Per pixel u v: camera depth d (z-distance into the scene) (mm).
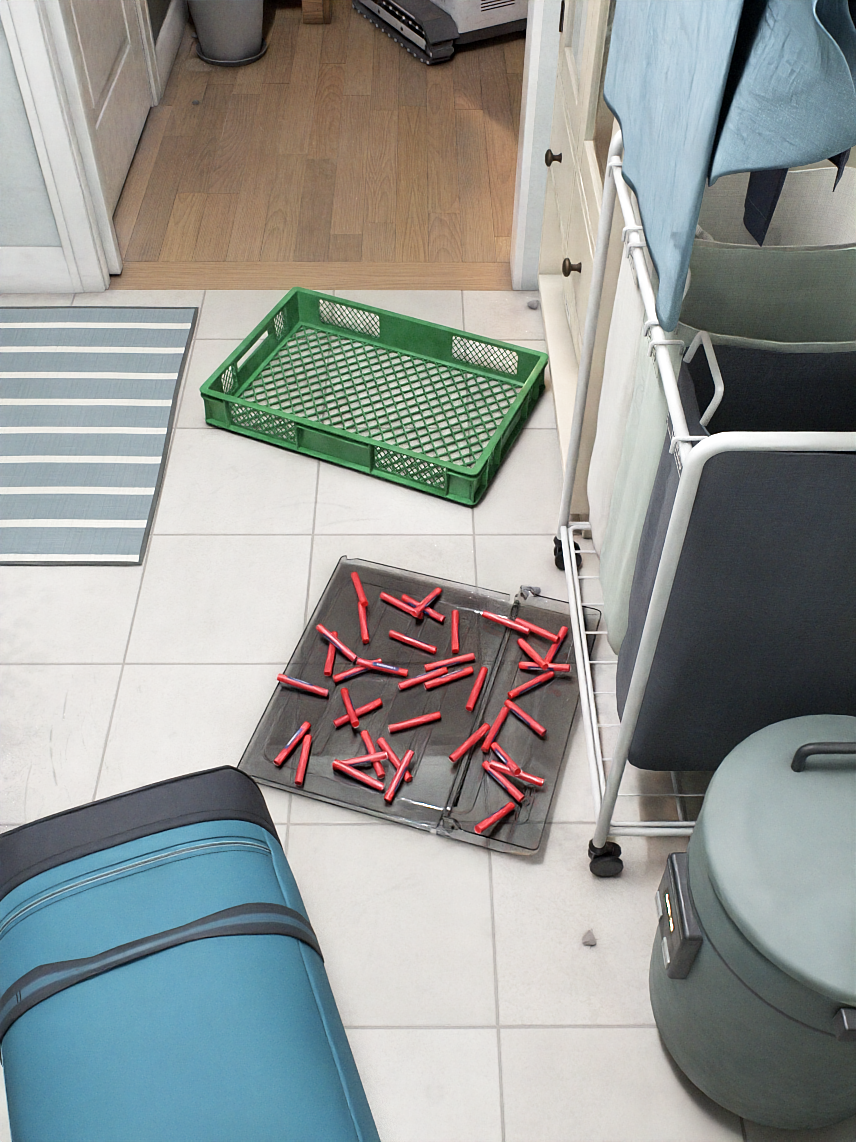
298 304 2510
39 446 2259
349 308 2593
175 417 2328
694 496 1074
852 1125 1414
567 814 1709
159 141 3124
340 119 3219
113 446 2260
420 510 2149
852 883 1103
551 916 1598
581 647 1790
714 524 1152
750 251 1323
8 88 2280
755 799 1167
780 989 1098
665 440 1242
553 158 2132
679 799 1728
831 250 1321
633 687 1305
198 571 2039
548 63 2250
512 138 3150
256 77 3397
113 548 2071
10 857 1253
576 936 1578
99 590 2007
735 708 1405
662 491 1284
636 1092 1438
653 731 1444
